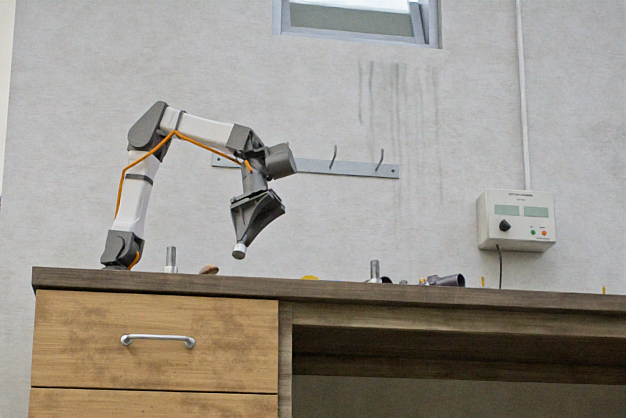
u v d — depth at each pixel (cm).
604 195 301.8
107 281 210.8
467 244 290.4
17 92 277.6
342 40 298.5
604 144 305.8
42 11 284.3
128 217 238.9
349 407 273.4
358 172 289.2
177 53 288.5
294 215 283.3
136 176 240.9
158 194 277.9
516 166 298.9
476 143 298.4
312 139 289.6
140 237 241.3
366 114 294.4
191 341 211.0
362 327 222.0
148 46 287.4
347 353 268.9
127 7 289.1
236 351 212.8
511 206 285.4
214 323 213.4
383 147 292.9
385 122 294.8
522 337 252.6
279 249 280.3
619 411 286.7
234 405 210.1
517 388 283.0
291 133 288.9
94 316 209.4
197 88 287.1
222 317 214.0
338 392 273.8
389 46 300.8
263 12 296.2
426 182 292.7
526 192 287.3
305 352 267.6
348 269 282.4
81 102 280.1
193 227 277.4
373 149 292.2
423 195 291.6
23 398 259.1
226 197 281.1
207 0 293.9
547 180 299.6
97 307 209.9
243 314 214.9
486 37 307.3
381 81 297.7
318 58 295.8
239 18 294.4
